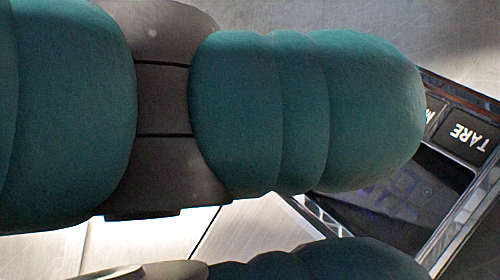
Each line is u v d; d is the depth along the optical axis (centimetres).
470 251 10.0
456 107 9.3
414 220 9.2
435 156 9.3
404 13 12.5
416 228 9.2
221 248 12.4
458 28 11.4
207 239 12.8
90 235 20.4
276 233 11.3
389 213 9.6
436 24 11.8
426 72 10.0
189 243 16.0
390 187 9.7
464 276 10.0
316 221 10.9
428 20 12.0
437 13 11.9
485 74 10.7
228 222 12.4
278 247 11.1
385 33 12.8
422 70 10.1
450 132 9.2
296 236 10.8
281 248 11.1
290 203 11.5
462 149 8.9
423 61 11.8
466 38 11.2
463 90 9.3
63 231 19.6
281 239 11.1
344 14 13.9
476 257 9.9
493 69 10.6
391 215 9.6
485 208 8.6
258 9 16.6
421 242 9.0
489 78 10.6
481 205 8.6
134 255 18.0
